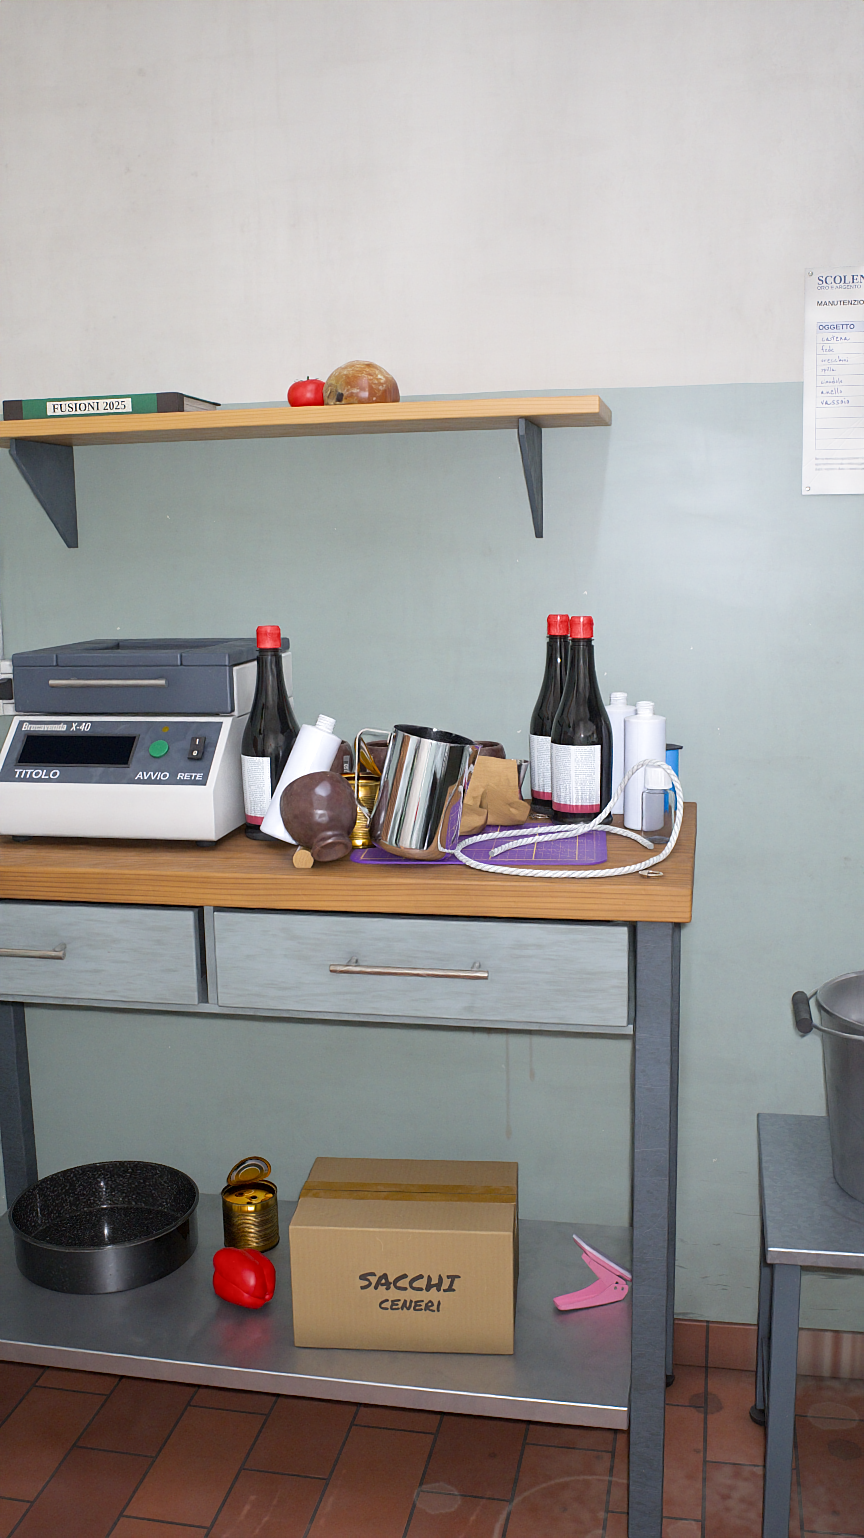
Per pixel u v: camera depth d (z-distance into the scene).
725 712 1.915
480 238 1.875
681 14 1.776
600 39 1.801
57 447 1.988
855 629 1.862
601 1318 1.787
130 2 1.915
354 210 1.902
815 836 1.918
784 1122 1.859
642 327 1.853
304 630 2.016
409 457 1.944
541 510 1.903
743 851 1.942
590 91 1.815
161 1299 1.852
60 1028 2.204
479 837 1.682
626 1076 2.030
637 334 1.855
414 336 1.915
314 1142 2.148
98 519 2.050
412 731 1.623
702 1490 1.793
